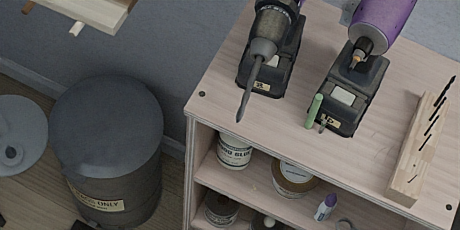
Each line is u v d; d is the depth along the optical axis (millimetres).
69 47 1647
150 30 1415
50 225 1745
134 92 1523
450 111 1015
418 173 917
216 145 1217
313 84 1015
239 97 991
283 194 1164
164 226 1777
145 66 1552
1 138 1812
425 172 919
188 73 1490
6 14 1658
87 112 1483
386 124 993
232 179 1188
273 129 971
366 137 979
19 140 1822
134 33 1454
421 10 1014
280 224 1341
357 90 939
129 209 1642
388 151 971
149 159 1462
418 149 940
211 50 1373
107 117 1478
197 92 989
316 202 1181
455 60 1069
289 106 992
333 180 946
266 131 968
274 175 1129
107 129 1465
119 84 1530
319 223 1162
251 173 1197
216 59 1020
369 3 801
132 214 1681
